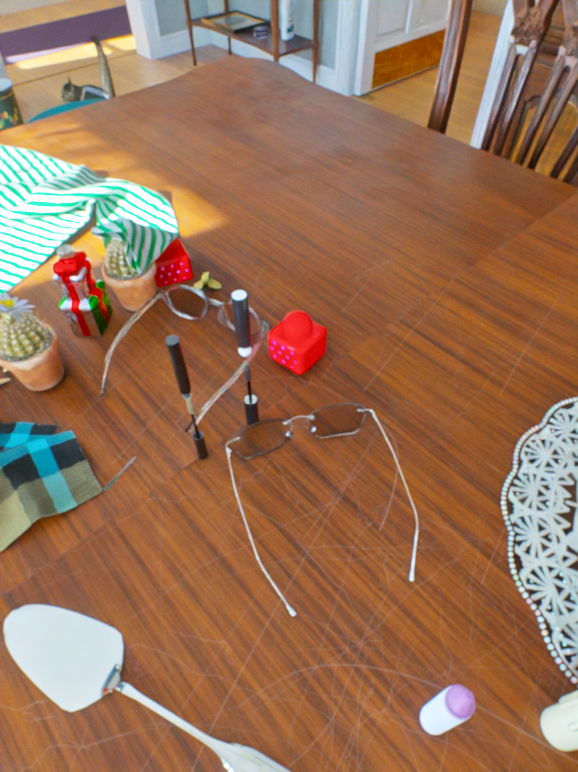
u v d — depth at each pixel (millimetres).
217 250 684
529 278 640
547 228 710
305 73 3078
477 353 557
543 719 337
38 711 346
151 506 443
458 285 632
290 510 439
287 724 340
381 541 421
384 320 593
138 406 514
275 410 509
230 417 504
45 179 807
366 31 2700
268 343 570
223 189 787
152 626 380
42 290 634
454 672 359
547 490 449
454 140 886
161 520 435
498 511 437
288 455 475
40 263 669
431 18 2971
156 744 333
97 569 408
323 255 675
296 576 403
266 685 354
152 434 492
